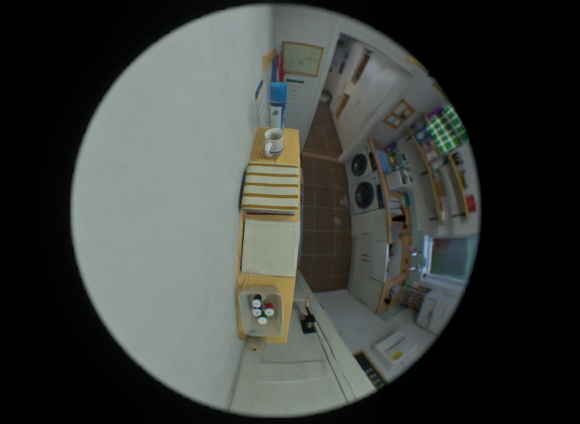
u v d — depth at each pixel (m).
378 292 0.863
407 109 0.469
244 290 0.293
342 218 1.865
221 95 0.120
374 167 1.224
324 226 1.837
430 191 0.584
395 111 0.598
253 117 0.330
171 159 0.077
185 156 0.096
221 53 0.063
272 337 0.253
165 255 0.075
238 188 0.299
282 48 0.361
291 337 0.358
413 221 0.855
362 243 1.443
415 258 0.723
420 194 0.744
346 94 1.508
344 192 1.963
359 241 1.526
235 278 0.292
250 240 0.309
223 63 0.081
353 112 1.438
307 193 1.947
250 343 0.194
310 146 2.160
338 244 1.776
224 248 0.226
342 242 1.782
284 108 0.265
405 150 0.890
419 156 0.672
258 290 0.294
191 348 0.061
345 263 1.705
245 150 0.314
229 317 0.213
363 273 1.258
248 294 0.290
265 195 0.291
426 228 0.636
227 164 0.212
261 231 0.315
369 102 0.961
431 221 0.570
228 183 0.230
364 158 1.392
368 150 1.298
